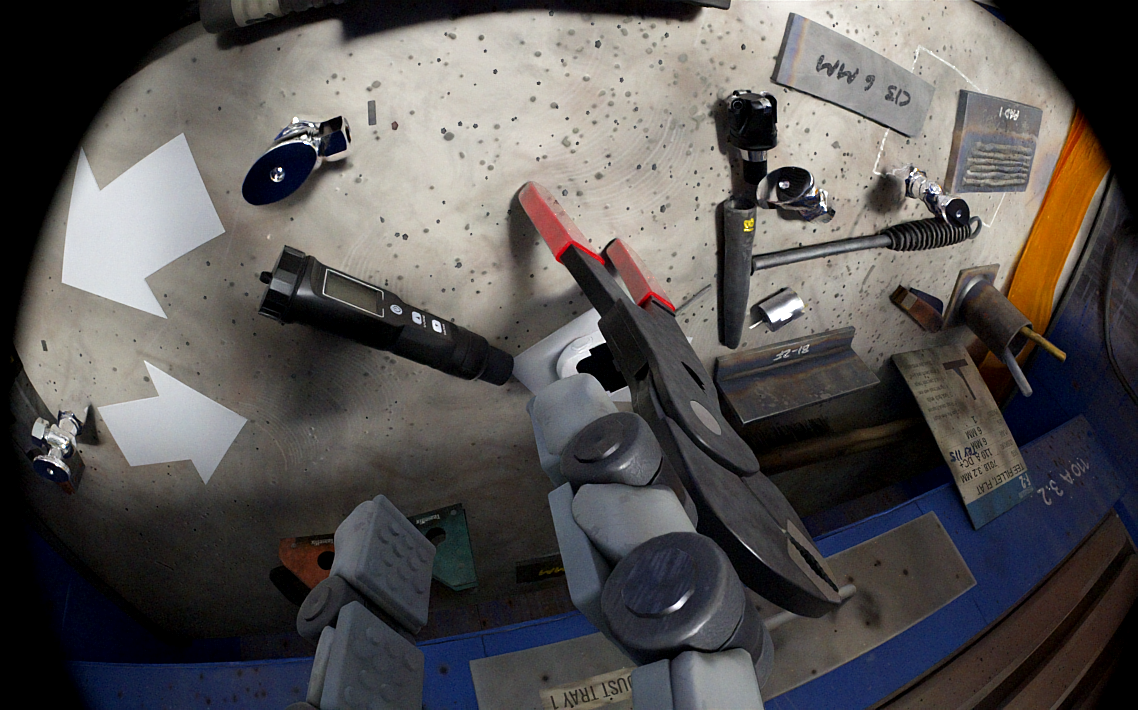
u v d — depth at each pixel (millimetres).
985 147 302
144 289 223
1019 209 382
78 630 319
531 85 229
